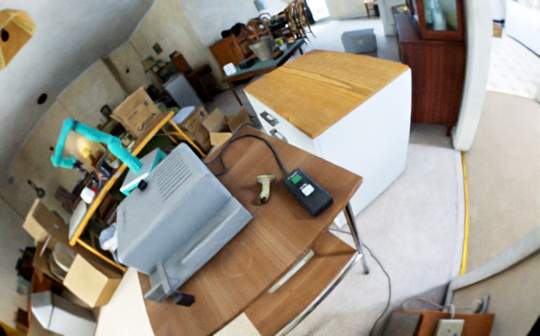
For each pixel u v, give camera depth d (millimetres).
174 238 324
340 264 583
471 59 590
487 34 419
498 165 741
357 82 746
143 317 1128
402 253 845
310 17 5322
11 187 1871
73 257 1312
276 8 4756
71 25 1209
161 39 3593
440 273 649
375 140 822
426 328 249
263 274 265
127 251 273
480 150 896
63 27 1087
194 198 325
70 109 3050
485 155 850
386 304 703
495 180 712
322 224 284
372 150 850
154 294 257
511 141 730
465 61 699
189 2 2783
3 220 1304
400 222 968
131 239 285
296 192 323
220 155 535
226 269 293
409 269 765
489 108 1006
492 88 1078
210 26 3270
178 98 3140
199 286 286
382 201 1116
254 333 858
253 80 3639
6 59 316
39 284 1147
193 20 2954
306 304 531
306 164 382
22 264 1150
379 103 710
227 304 247
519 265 151
